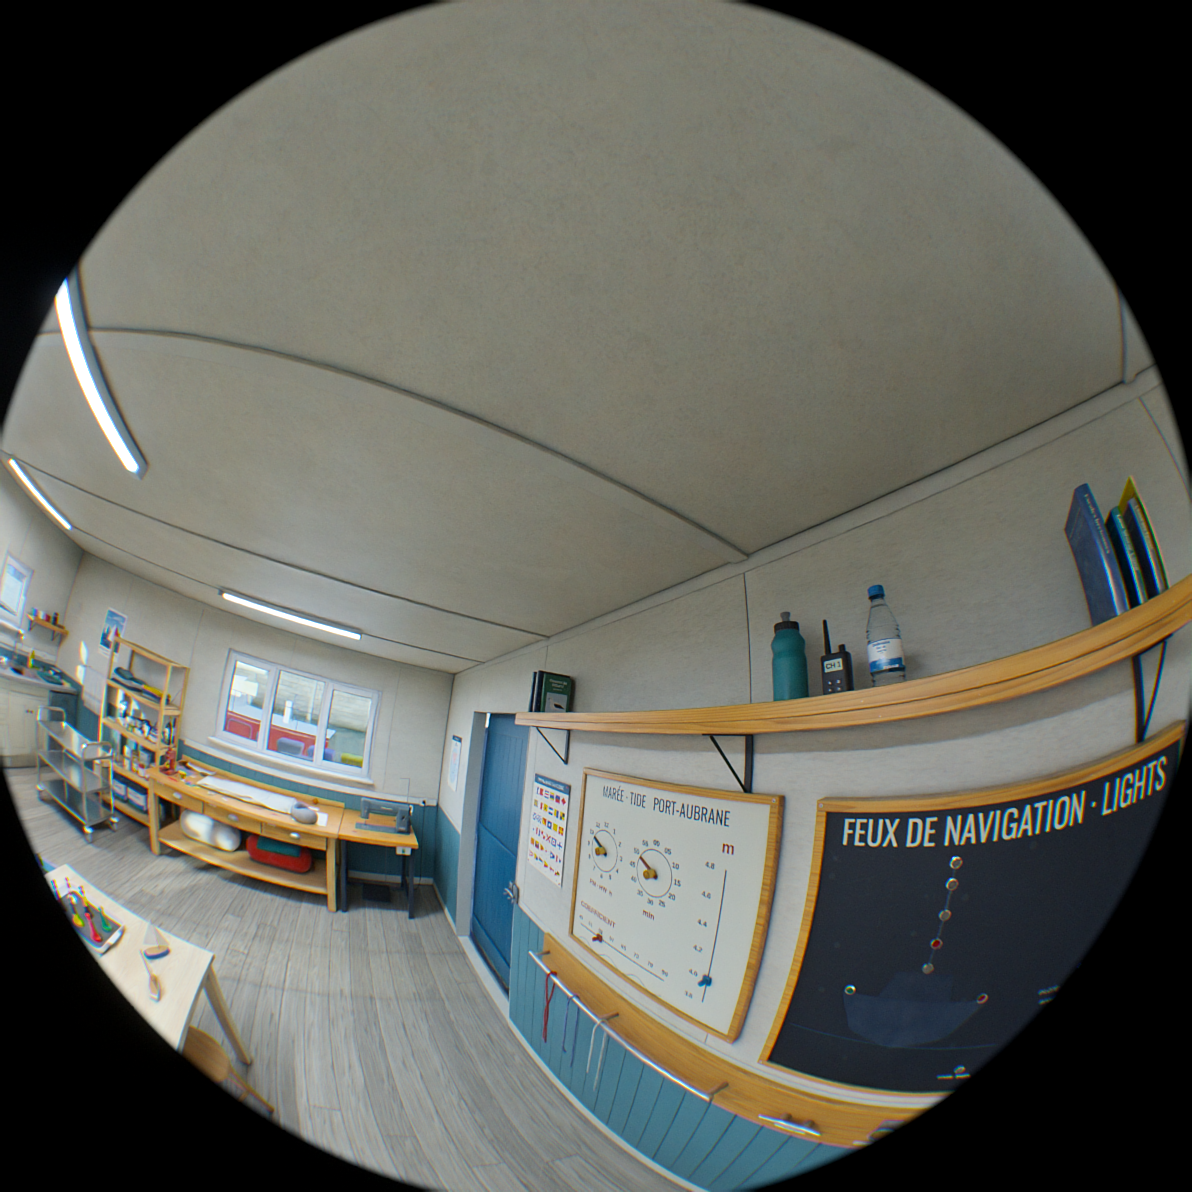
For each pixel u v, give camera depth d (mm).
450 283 336
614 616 1421
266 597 1814
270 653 2754
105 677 1193
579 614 1514
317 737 2851
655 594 1239
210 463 608
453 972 1543
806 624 737
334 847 2026
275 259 225
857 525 665
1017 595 335
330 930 1517
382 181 180
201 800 1454
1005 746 297
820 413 474
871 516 636
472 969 1635
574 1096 530
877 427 462
